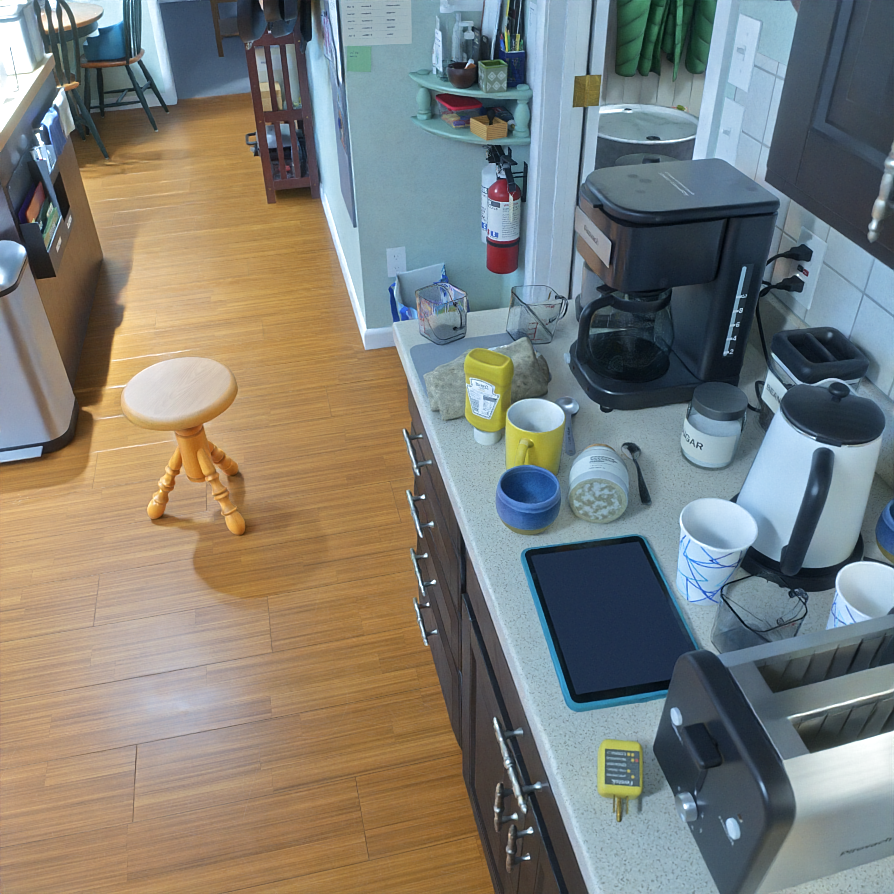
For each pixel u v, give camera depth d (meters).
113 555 2.336
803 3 0.729
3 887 1.603
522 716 1.005
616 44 3.554
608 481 1.062
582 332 1.249
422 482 1.569
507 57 2.390
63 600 2.204
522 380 1.306
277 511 2.476
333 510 2.477
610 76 3.744
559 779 0.825
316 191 4.368
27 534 2.405
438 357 1.436
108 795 1.764
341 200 3.365
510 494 1.118
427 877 1.626
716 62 1.431
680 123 3.097
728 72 1.429
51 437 2.679
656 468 1.202
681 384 1.298
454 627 1.481
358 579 2.259
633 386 1.294
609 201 1.129
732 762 0.658
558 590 1.007
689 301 1.289
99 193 4.520
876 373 1.180
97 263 3.728
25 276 2.492
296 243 3.953
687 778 0.754
